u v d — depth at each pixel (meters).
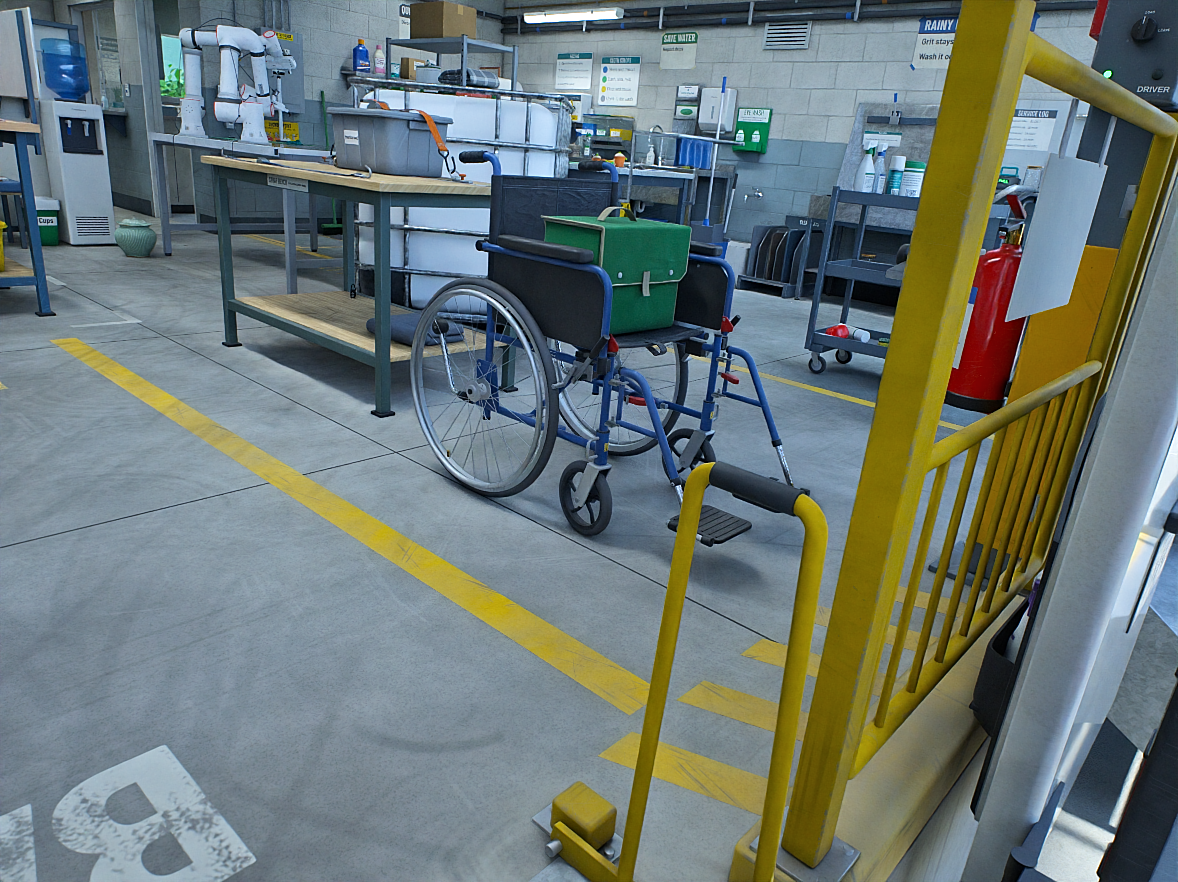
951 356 0.862
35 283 3.767
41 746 1.252
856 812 1.130
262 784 1.217
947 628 1.291
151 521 1.977
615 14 7.178
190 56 5.207
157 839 1.109
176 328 3.815
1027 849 1.036
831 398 3.621
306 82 7.311
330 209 7.839
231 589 1.719
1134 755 2.479
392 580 1.810
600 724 1.411
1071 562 0.977
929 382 0.805
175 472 2.263
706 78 7.187
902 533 0.884
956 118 0.738
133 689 1.394
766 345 4.602
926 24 5.891
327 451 2.508
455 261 4.005
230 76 4.638
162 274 5.095
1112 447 0.925
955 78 0.732
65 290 4.403
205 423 2.648
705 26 7.093
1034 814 1.073
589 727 1.401
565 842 1.121
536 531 2.104
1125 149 1.658
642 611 1.776
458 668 1.527
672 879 1.118
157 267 5.316
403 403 3.027
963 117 0.734
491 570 1.891
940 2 5.802
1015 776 1.075
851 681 0.930
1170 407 0.883
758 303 6.033
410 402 3.046
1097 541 0.953
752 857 1.047
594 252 1.976
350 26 7.461
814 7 6.368
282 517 2.057
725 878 1.127
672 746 1.372
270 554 1.874
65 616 1.577
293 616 1.643
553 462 2.583
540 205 2.207
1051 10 5.326
